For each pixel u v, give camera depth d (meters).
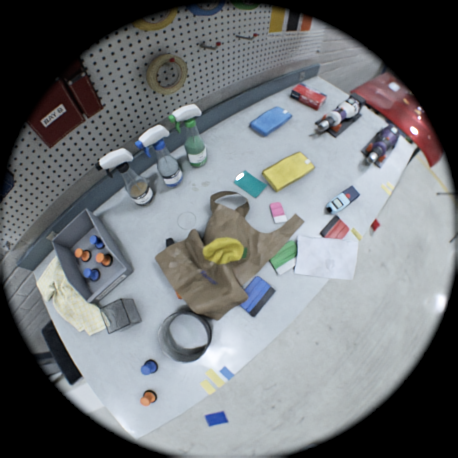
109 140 0.532
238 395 1.180
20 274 0.563
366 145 0.777
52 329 0.860
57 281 0.537
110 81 0.393
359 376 1.175
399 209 1.669
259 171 0.726
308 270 0.593
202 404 1.155
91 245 0.630
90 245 0.630
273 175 0.689
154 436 1.032
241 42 0.540
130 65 0.394
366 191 0.699
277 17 0.502
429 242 1.539
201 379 0.493
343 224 0.642
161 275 0.599
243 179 0.712
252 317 0.555
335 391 1.150
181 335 0.538
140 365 0.503
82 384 1.153
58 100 0.291
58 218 0.574
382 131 0.745
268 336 0.535
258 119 0.794
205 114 0.726
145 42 0.364
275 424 1.082
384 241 1.556
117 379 0.483
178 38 0.409
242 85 0.750
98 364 0.496
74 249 0.625
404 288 1.400
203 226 0.653
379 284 1.427
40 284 0.578
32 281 0.641
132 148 0.637
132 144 0.625
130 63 0.389
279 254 0.607
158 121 0.612
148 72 0.419
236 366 0.506
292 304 0.565
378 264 1.486
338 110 0.750
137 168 0.696
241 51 0.576
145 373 0.454
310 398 1.146
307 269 0.594
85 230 0.631
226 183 0.709
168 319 0.483
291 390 1.180
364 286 1.428
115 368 0.495
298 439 1.015
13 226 0.428
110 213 0.676
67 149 0.443
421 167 1.887
